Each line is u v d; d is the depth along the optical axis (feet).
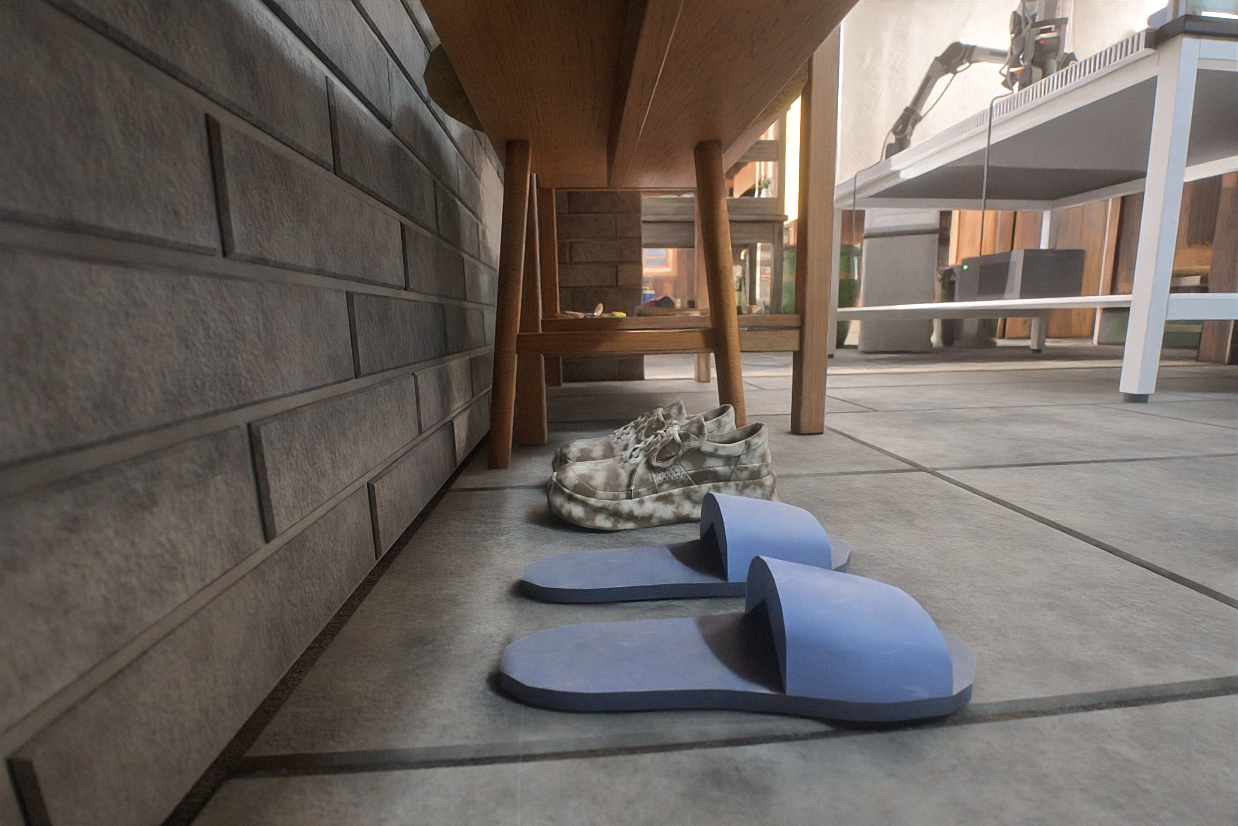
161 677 0.693
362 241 1.422
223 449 0.840
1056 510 1.771
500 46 1.369
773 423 3.372
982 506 1.831
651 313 3.647
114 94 0.646
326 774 0.799
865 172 7.065
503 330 2.286
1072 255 6.772
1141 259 3.732
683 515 1.738
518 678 0.927
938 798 0.718
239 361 0.891
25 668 0.518
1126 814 0.678
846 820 0.691
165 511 0.715
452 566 1.470
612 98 1.714
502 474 2.359
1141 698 0.908
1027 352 9.218
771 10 1.229
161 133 0.724
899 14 8.033
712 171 2.182
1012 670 0.977
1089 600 1.207
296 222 1.083
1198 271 7.061
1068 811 0.687
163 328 0.724
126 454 0.671
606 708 0.897
